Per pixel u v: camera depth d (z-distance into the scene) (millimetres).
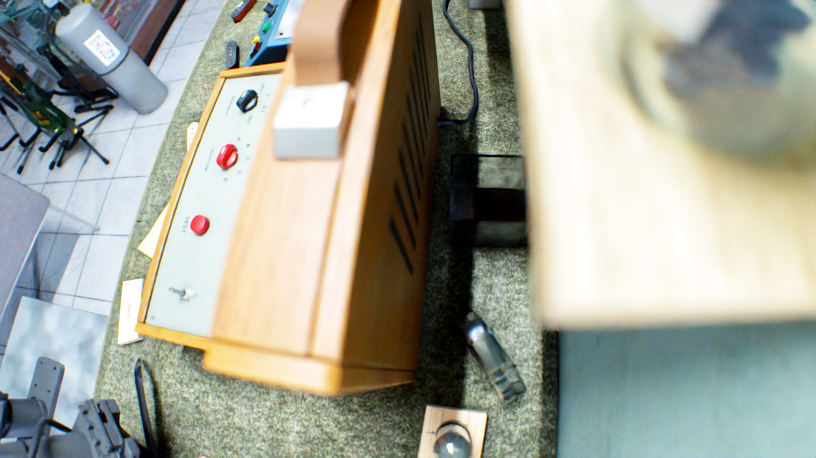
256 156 171
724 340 124
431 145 408
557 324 401
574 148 70
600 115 72
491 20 574
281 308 142
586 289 60
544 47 81
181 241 390
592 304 59
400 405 382
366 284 167
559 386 370
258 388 406
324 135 160
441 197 465
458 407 374
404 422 375
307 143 162
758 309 58
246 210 160
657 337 180
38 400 473
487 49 549
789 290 54
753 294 55
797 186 60
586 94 75
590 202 66
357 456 366
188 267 377
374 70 181
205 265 375
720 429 119
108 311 1357
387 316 217
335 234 150
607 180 67
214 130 444
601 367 259
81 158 1732
